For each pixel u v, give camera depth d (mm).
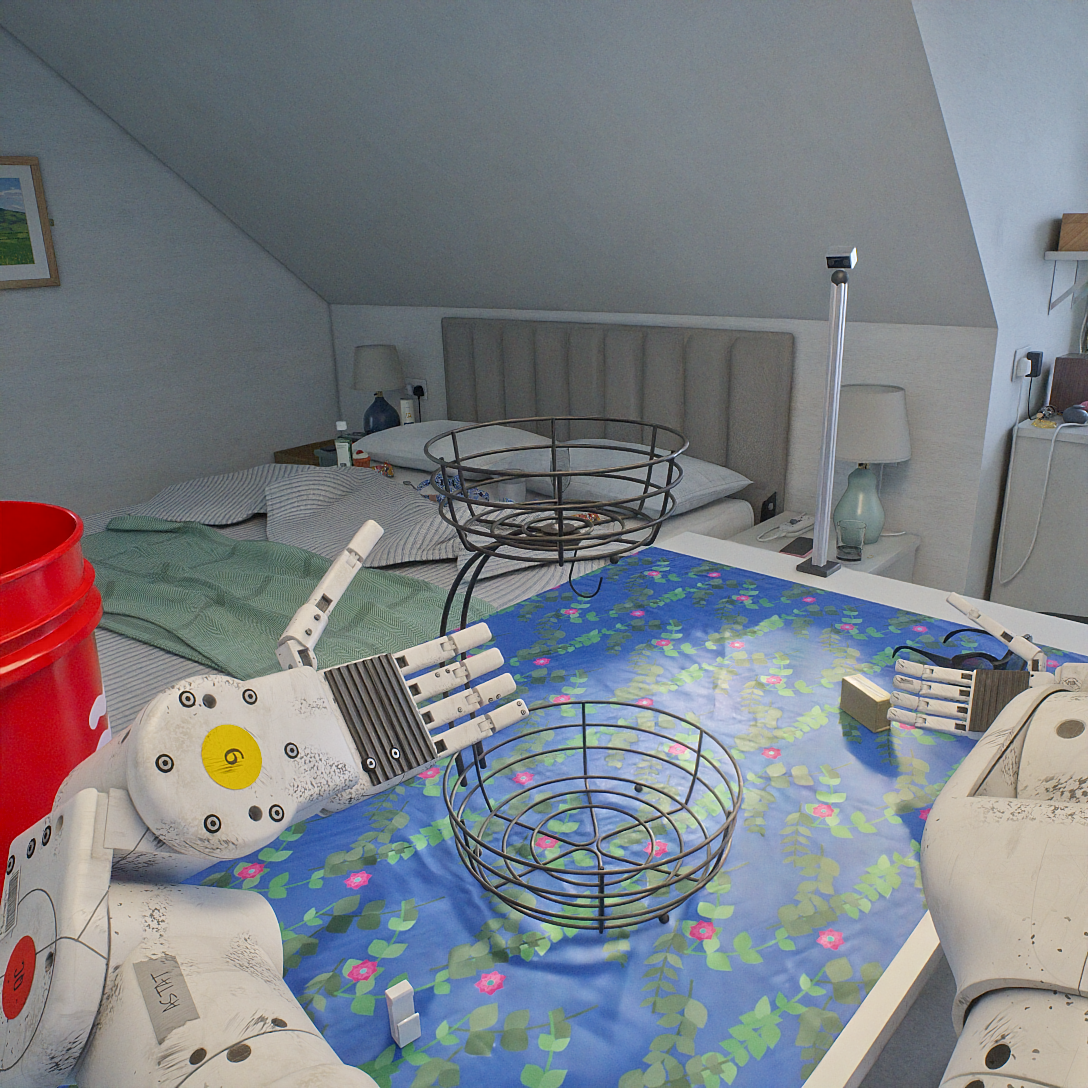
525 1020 668
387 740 511
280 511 2396
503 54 2043
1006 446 2450
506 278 3110
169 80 2811
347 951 740
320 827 905
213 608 1779
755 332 2596
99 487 3515
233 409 3882
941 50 1605
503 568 1985
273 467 2947
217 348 3768
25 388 3237
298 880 828
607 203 2426
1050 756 316
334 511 2447
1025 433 2384
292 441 4137
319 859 856
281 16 2258
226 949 344
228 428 3882
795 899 784
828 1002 674
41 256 3175
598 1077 618
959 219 1901
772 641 1300
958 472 2347
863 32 1574
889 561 2265
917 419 2387
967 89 1735
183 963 322
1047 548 2432
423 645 583
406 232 3110
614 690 1171
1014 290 2225
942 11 1577
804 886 800
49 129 3114
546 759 1017
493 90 2182
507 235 2826
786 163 1978
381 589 1902
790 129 1876
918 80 1618
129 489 3608
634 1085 611
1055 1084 203
